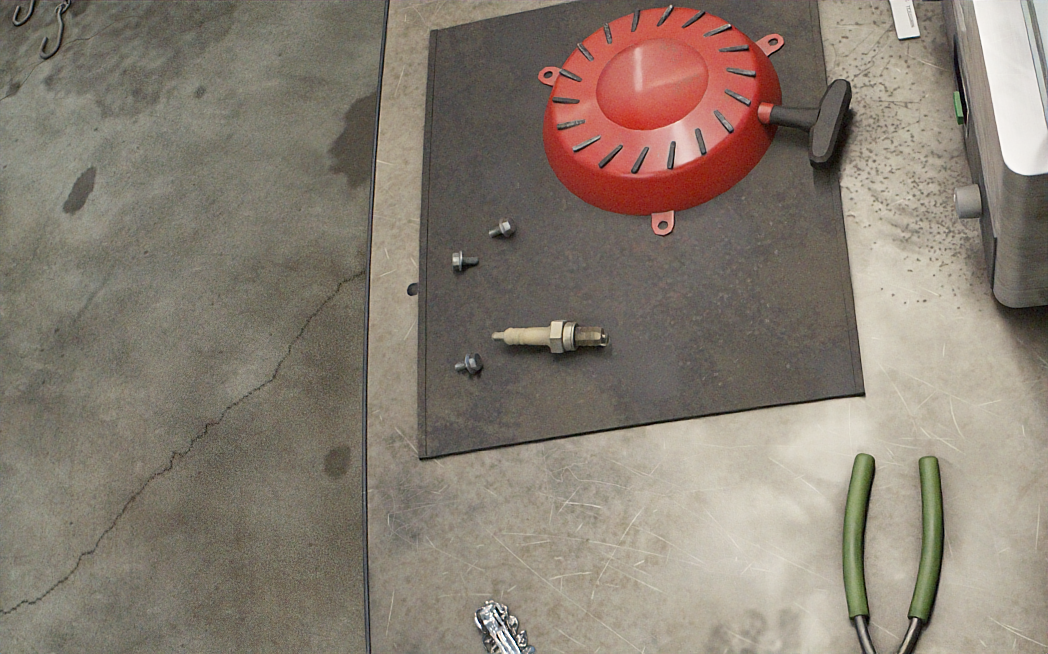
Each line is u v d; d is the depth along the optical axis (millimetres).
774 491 956
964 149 1017
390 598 941
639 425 968
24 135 2087
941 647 930
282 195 2030
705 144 980
